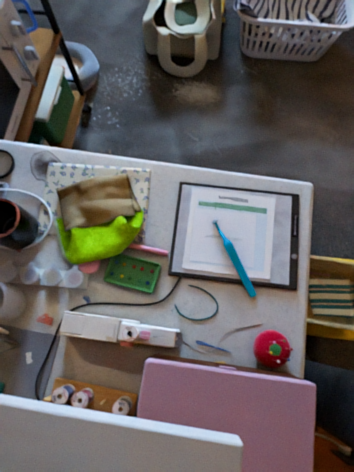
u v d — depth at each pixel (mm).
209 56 1624
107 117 1571
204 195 661
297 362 587
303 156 1518
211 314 608
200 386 460
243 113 1577
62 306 612
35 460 186
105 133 1549
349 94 1606
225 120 1567
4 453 187
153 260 635
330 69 1644
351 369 1279
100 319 567
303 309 611
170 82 1623
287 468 434
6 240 572
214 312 609
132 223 634
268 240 637
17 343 590
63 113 1364
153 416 450
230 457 187
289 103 1592
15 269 612
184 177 680
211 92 1607
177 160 1512
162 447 188
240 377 463
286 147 1530
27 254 638
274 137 1543
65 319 571
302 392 458
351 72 1640
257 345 564
